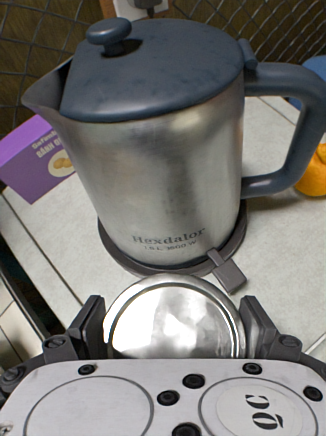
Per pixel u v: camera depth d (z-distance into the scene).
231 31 0.289
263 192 0.233
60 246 0.297
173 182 0.141
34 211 0.294
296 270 0.297
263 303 0.300
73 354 0.092
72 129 0.098
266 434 0.055
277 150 0.287
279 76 0.096
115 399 0.062
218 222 0.215
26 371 0.091
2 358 0.346
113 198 0.156
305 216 0.293
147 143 0.106
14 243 0.297
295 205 0.292
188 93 0.084
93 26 0.058
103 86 0.080
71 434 0.052
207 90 0.084
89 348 0.111
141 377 0.070
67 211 0.294
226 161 0.144
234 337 0.129
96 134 0.098
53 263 0.299
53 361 0.088
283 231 0.295
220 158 0.137
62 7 0.121
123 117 0.087
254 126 0.285
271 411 0.061
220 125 0.110
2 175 0.216
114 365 0.076
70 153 0.123
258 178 0.225
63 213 0.295
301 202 0.292
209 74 0.081
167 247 0.225
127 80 0.079
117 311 0.121
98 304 0.124
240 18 0.257
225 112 0.103
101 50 0.077
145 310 0.124
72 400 0.061
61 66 0.088
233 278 0.258
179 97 0.084
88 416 0.056
